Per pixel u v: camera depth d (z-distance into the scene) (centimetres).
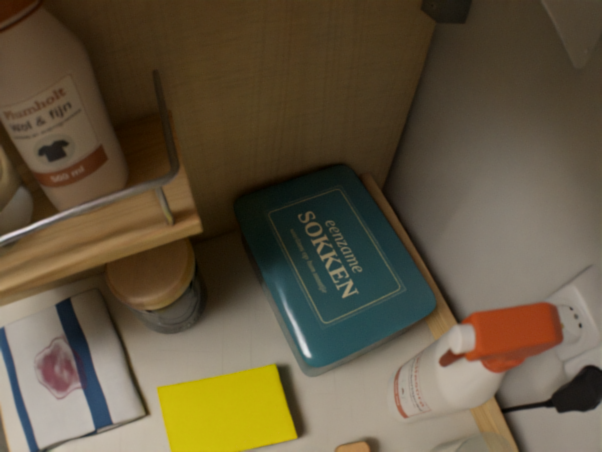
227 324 45.6
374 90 40.5
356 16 31.1
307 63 34.1
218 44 28.7
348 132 45.1
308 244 41.8
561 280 30.7
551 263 31.7
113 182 25.3
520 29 26.0
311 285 39.3
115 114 29.8
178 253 37.4
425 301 39.1
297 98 37.5
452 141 41.7
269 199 44.7
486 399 25.6
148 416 38.5
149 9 23.3
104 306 44.4
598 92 21.0
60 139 19.3
